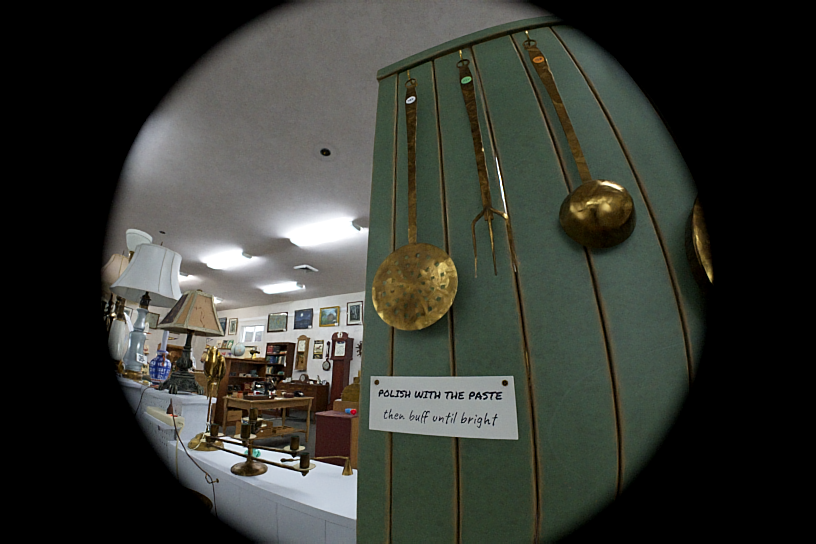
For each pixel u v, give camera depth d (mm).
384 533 295
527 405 286
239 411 5253
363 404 363
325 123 2278
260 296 7625
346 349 6452
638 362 252
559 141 368
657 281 266
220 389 5145
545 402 279
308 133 2375
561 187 347
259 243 4465
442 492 289
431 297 343
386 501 308
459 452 299
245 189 3103
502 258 351
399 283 369
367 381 372
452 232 394
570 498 236
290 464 757
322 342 7147
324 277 6086
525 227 351
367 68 1817
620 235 275
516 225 357
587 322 286
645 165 306
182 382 968
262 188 3102
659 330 252
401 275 372
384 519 301
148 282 1243
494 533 252
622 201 263
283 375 7339
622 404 247
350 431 2684
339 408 3104
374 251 440
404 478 311
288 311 8045
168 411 835
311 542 476
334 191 3199
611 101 352
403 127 513
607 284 289
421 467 308
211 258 5028
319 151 2593
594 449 244
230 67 1695
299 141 2460
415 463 313
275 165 2750
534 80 422
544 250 331
